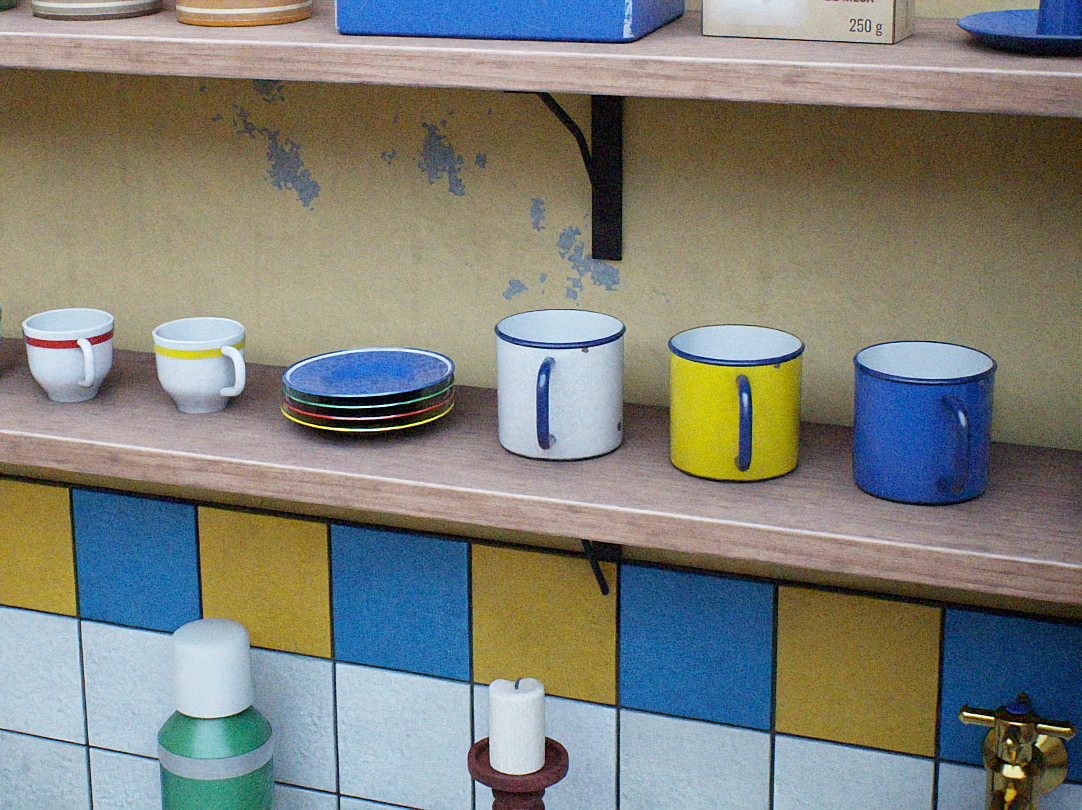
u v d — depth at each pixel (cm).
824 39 127.7
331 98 156.5
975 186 138.9
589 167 144.8
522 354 139.1
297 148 158.6
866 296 143.6
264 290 162.7
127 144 164.6
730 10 130.1
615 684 157.5
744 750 154.4
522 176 151.8
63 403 155.6
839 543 126.6
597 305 151.8
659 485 135.5
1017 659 144.4
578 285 152.0
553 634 158.6
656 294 149.8
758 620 151.6
